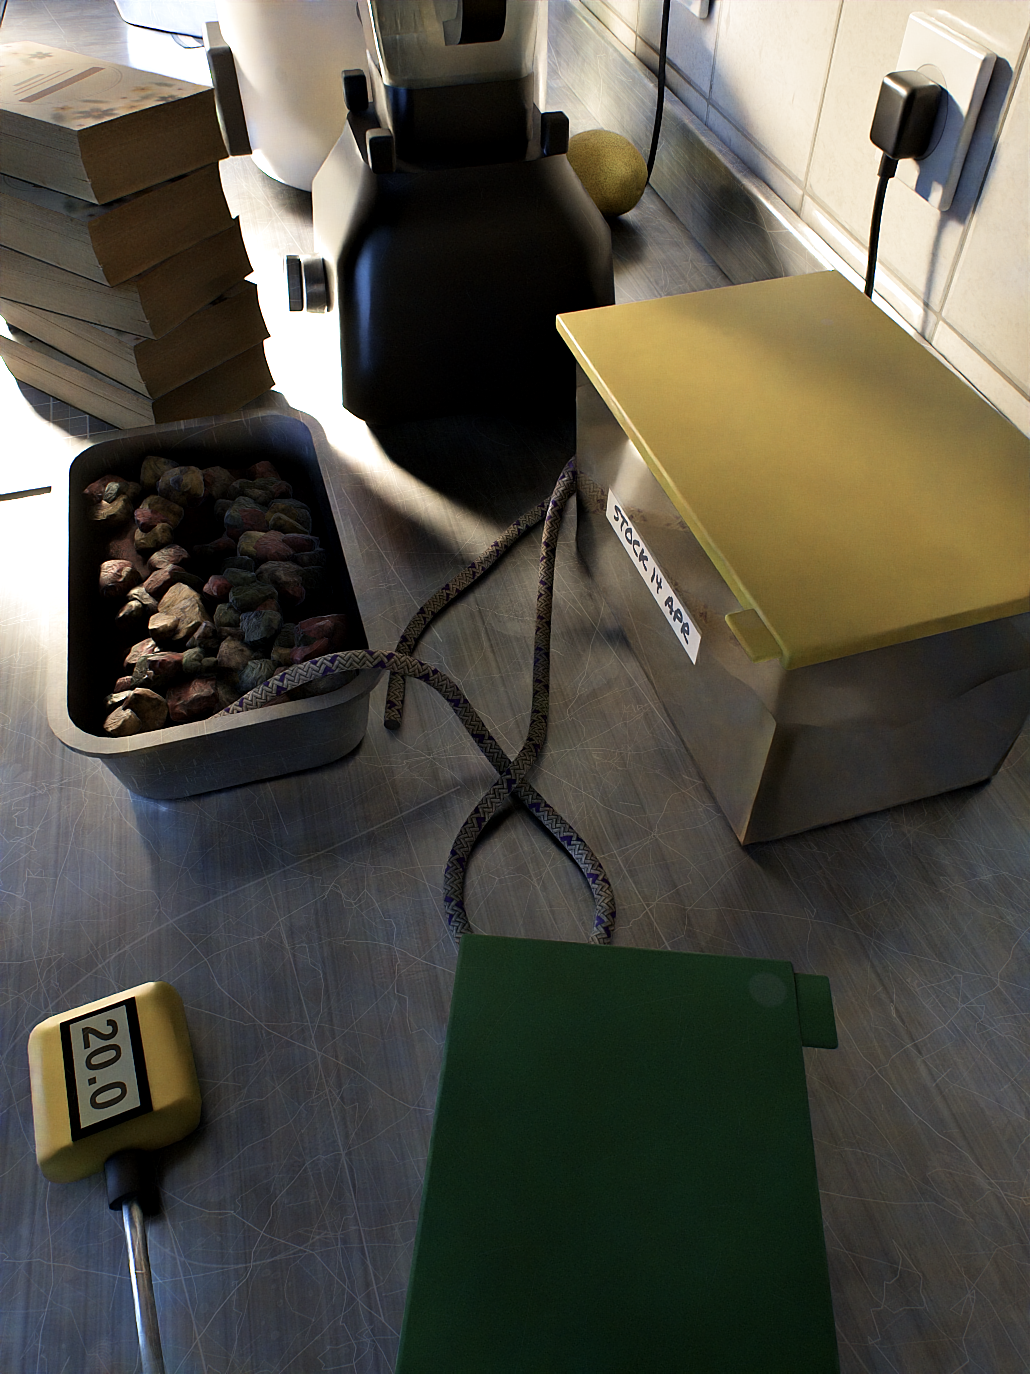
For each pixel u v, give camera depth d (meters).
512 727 0.555
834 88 0.721
